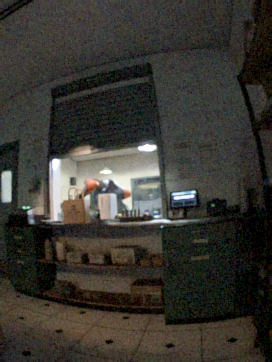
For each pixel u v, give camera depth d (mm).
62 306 1870
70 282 2099
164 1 1575
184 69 2333
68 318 1592
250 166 1977
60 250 2112
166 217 2065
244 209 1609
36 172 2636
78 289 2206
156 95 2369
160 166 2161
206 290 1369
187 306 1381
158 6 1652
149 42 2249
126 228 2216
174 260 1476
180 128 2235
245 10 1278
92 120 2481
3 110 3075
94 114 2486
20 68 2399
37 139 2720
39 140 2707
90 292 2014
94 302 1818
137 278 2037
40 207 2421
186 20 1839
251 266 1327
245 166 1992
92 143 2435
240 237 1394
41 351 969
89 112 2527
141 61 2504
